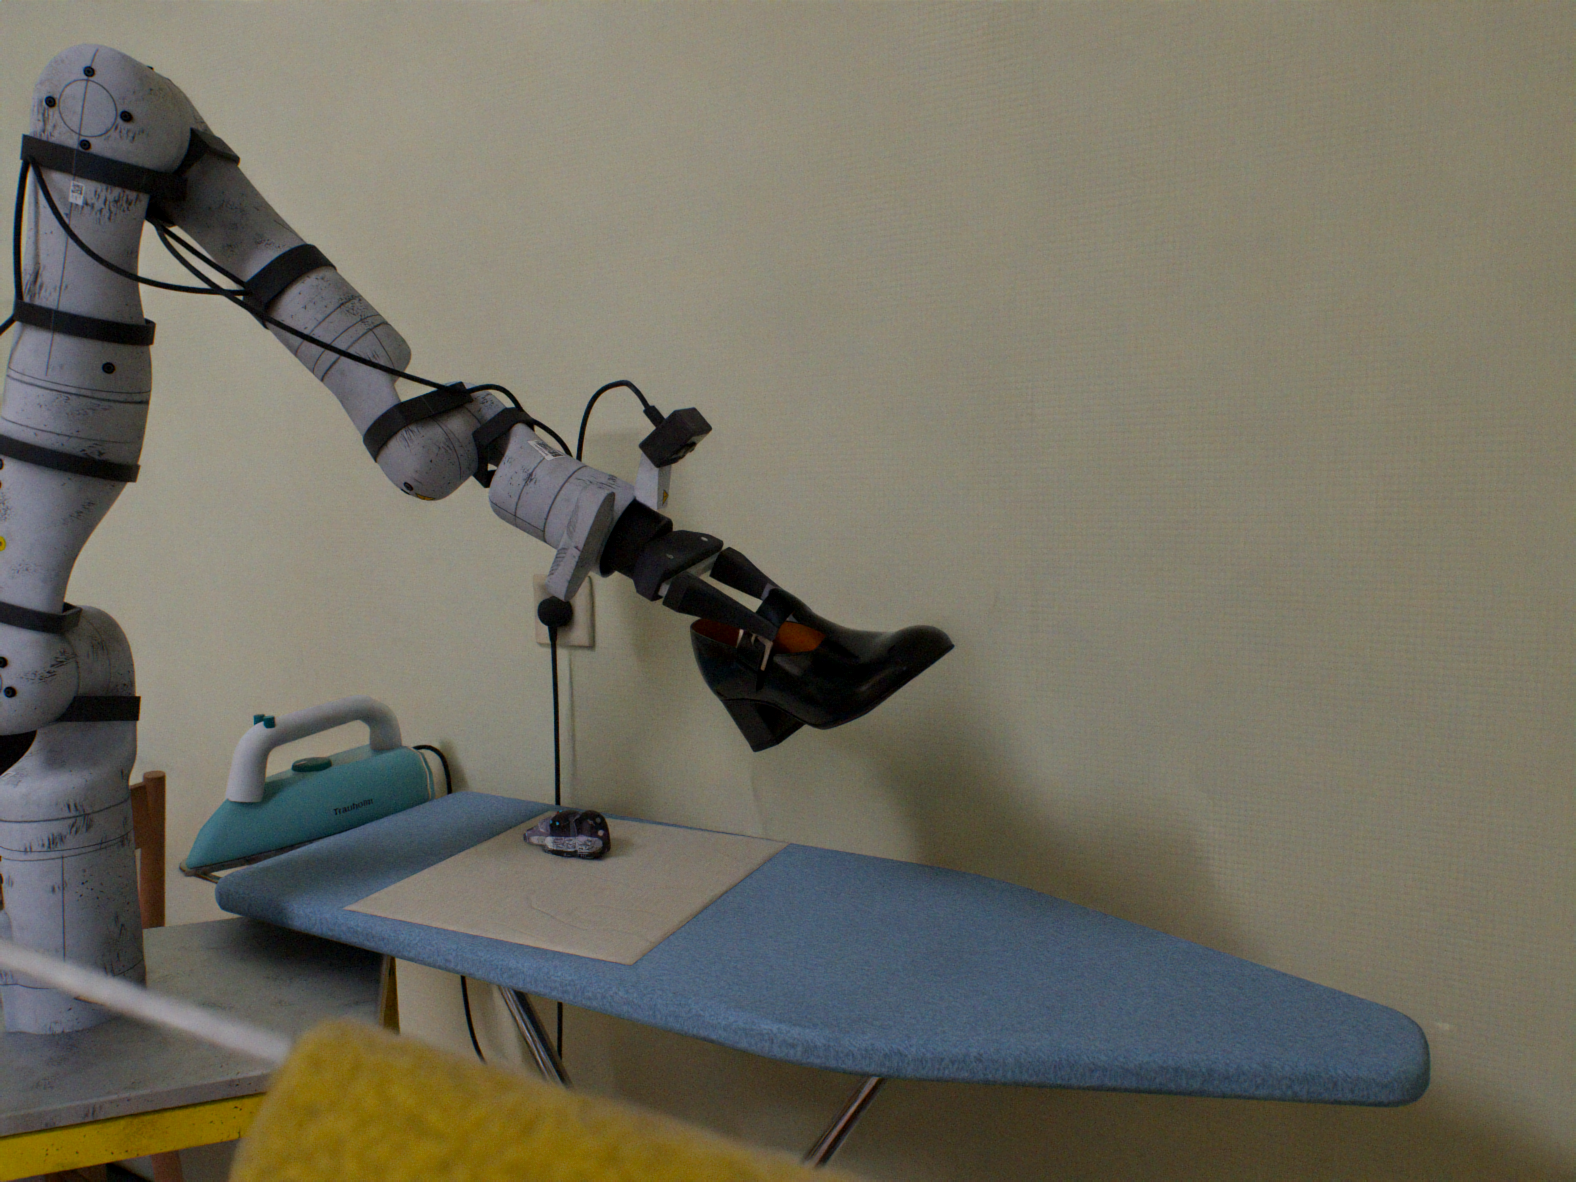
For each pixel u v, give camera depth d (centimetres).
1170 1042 71.4
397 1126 20.8
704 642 87.4
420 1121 20.7
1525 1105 86.6
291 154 142.1
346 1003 90.0
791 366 110.8
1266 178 88.5
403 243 134.4
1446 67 82.0
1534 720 83.7
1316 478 89.1
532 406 127.3
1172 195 92.0
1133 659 97.6
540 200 123.7
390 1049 22.4
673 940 88.7
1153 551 95.8
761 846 110.3
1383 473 86.8
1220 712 94.5
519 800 128.1
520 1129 19.9
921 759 108.4
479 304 129.6
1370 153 84.9
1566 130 79.0
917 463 105.4
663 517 84.4
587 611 125.5
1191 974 80.8
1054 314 97.7
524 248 125.5
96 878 86.7
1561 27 78.5
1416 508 85.9
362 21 133.8
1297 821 92.5
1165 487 94.7
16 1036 85.8
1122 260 94.5
